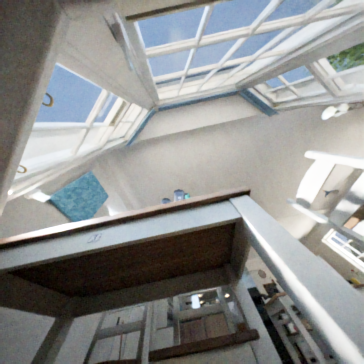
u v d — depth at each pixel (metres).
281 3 0.414
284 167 2.884
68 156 0.722
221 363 0.359
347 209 0.469
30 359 0.777
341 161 0.442
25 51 0.204
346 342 0.140
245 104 1.778
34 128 0.398
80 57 0.335
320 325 0.169
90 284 0.641
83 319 1.158
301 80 1.203
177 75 0.892
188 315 0.696
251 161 2.678
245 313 0.520
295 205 0.668
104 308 0.659
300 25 0.572
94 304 0.683
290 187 3.294
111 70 0.456
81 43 0.299
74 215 1.256
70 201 1.246
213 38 0.553
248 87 1.571
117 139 1.548
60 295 0.652
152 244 0.502
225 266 0.690
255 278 5.080
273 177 3.018
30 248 0.380
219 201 0.405
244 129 2.266
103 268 0.563
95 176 1.761
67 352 0.978
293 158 2.770
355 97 1.005
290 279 0.205
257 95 1.703
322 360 1.043
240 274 0.588
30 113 0.255
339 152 2.833
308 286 0.183
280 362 0.410
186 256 0.596
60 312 0.635
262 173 2.905
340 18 0.608
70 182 1.321
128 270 0.604
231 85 1.602
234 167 2.712
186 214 0.380
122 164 2.359
